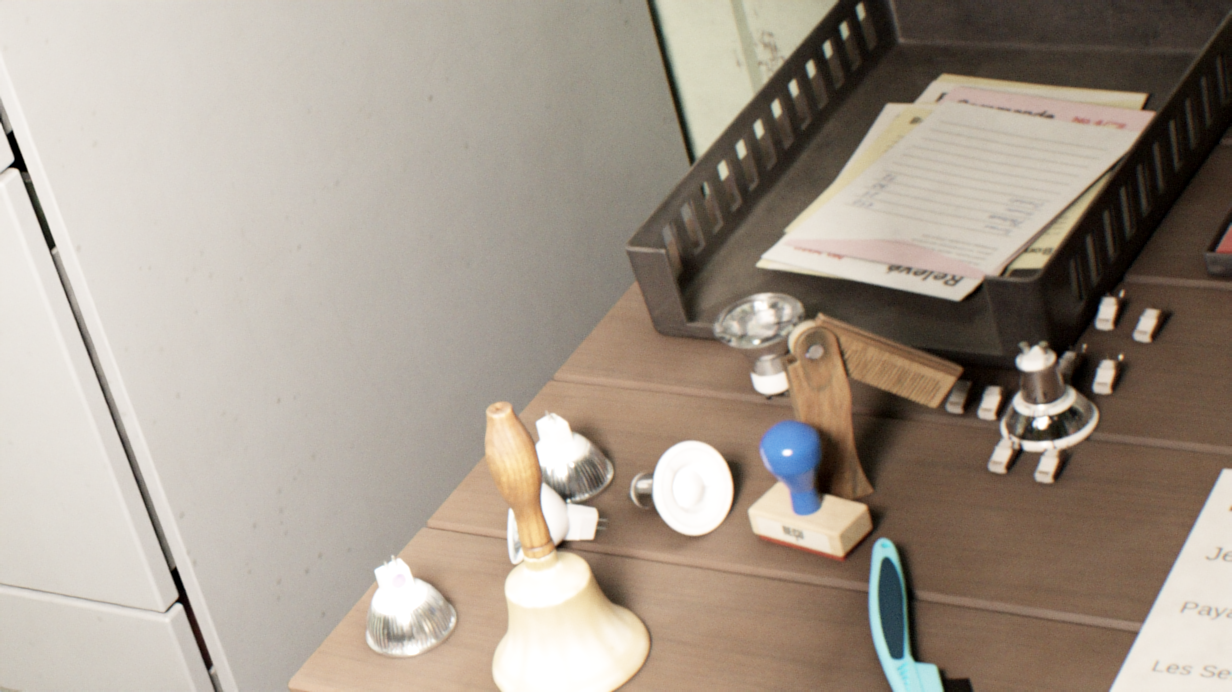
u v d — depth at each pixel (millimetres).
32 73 1865
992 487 1764
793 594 1741
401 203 2145
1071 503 1732
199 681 2051
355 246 2111
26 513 2043
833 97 2131
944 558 1726
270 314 2050
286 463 2076
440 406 2198
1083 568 1684
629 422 1922
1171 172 1925
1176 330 1831
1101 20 2088
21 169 2259
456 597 1832
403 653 1799
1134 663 1610
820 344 1744
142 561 2002
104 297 1929
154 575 2009
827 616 1716
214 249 2003
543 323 2283
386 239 2136
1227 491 1697
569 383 1977
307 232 2071
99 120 1912
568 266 2301
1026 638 1653
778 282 1990
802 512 1760
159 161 1956
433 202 2172
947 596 1700
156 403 1973
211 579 2028
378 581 1806
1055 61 2106
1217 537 1669
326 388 2100
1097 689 1605
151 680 2068
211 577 2028
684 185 2005
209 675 2075
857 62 2155
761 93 2066
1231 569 1646
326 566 2117
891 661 1650
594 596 1724
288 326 2065
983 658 1650
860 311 1937
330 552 2119
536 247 2269
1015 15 2124
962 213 1977
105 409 1961
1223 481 1705
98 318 1927
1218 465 1720
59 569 2057
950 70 2138
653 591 1780
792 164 2096
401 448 2168
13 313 1936
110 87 1917
